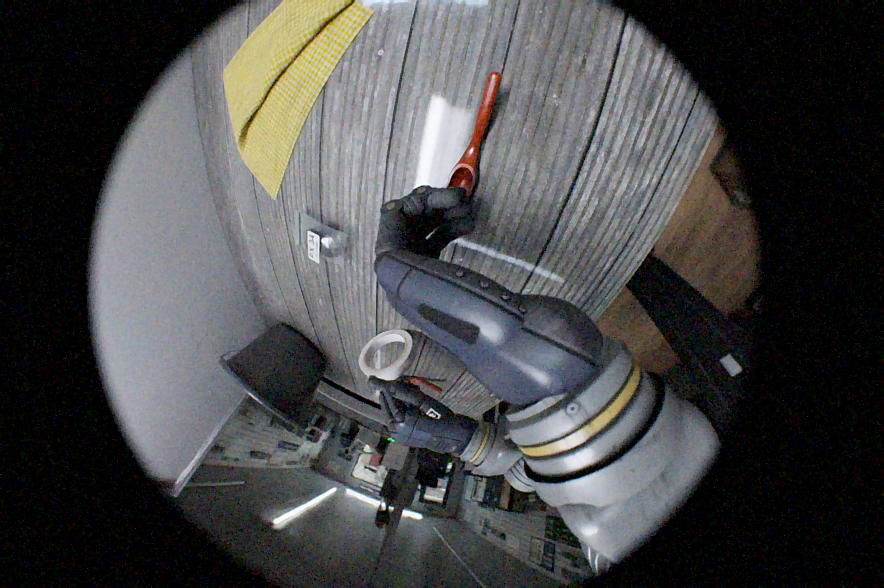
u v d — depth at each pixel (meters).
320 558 0.672
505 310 0.054
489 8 0.063
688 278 0.580
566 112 0.104
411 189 0.194
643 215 0.121
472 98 0.123
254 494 1.101
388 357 0.415
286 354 0.433
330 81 0.131
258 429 1.933
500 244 0.202
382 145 0.171
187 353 0.296
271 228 0.293
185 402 0.272
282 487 1.731
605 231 0.150
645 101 0.064
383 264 0.078
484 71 0.104
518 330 0.052
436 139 0.156
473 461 0.170
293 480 2.267
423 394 0.204
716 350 0.137
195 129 0.179
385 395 0.215
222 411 0.413
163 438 0.175
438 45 0.096
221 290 0.405
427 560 1.141
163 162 0.148
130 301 0.143
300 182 0.221
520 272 0.213
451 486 4.460
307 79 0.129
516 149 0.141
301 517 1.220
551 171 0.141
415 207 0.103
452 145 0.156
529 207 0.169
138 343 0.159
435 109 0.138
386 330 0.354
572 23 0.051
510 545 1.526
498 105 0.121
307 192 0.228
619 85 0.068
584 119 0.101
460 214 0.132
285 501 1.386
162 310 0.222
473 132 0.134
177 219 0.224
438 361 0.367
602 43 0.052
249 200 0.269
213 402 0.378
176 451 0.201
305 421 2.630
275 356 0.407
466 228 0.141
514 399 0.054
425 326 0.082
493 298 0.056
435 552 1.389
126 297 0.134
